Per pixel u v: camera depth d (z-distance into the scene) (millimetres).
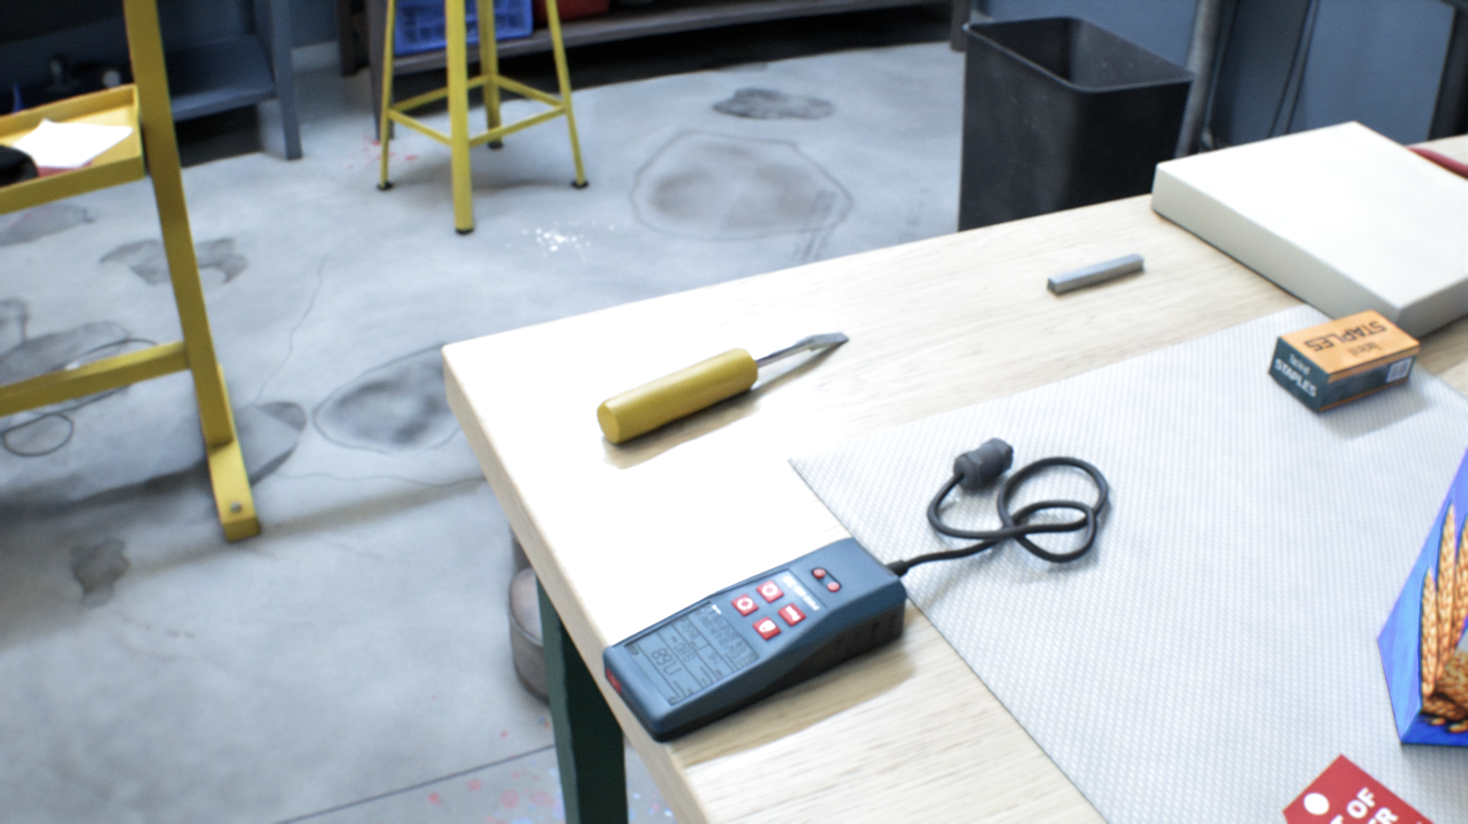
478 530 2009
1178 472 699
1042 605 607
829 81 3752
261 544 1950
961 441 720
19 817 1433
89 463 2099
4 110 3113
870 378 773
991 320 835
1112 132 2314
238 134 3375
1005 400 755
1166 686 560
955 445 716
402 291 2639
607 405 699
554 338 801
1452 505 509
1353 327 785
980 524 658
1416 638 523
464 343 793
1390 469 704
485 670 1754
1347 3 2723
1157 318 846
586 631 606
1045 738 535
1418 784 500
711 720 540
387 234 2857
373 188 3065
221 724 1625
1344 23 2751
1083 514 667
